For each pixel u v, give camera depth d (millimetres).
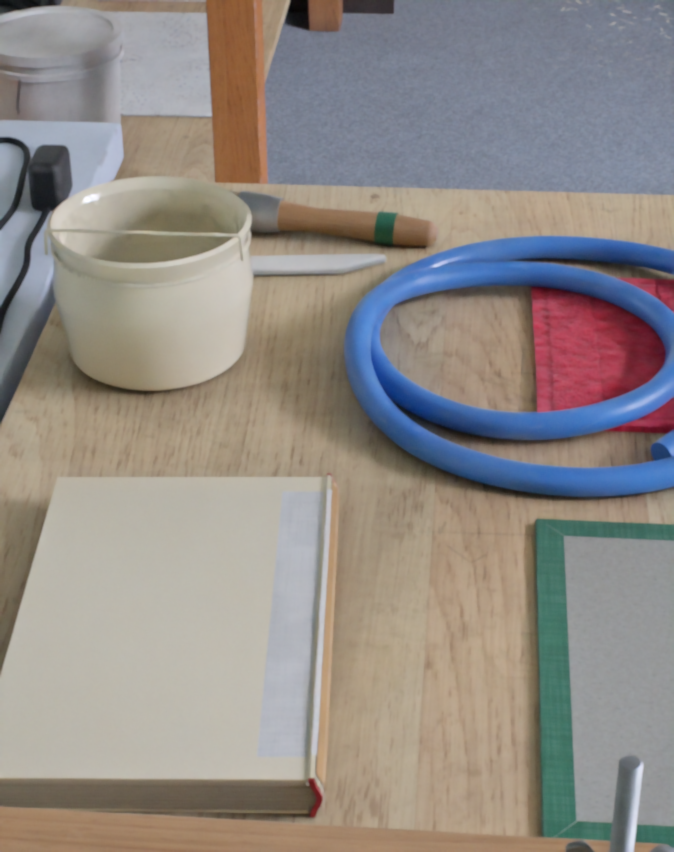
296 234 1169
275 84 3392
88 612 807
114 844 617
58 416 983
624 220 1181
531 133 3182
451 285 1079
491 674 796
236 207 1015
